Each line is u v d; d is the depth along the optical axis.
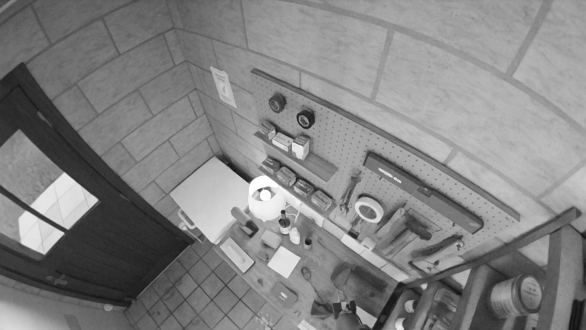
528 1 0.208
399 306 1.124
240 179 1.656
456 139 0.475
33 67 0.521
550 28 0.206
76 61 0.677
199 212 1.488
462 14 0.302
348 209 0.906
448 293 0.815
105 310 1.442
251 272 1.235
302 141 0.805
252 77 0.808
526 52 0.261
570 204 0.324
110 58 0.807
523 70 0.282
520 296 0.428
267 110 0.896
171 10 0.895
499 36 0.281
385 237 0.944
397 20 0.391
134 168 1.231
